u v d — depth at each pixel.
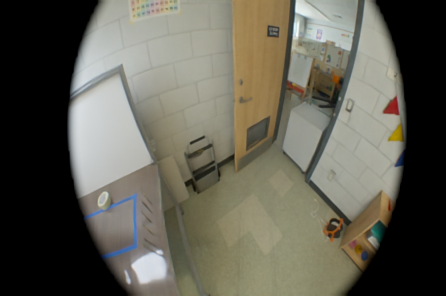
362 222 0.766
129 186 0.725
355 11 2.554
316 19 6.460
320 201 1.415
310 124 1.433
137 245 0.466
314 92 4.241
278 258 1.017
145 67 0.819
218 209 1.434
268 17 1.051
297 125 1.631
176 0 0.742
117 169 0.724
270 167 1.895
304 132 1.547
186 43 0.947
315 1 3.402
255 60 1.181
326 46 3.523
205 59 1.112
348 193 1.066
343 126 1.028
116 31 0.564
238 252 1.087
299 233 1.173
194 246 1.106
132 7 0.569
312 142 1.460
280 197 1.529
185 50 0.967
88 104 0.449
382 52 0.522
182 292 0.760
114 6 0.476
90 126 0.494
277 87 1.605
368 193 0.832
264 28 1.081
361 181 0.907
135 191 0.706
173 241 1.111
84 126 0.460
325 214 1.274
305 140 1.559
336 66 3.403
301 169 1.831
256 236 1.202
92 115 0.488
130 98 0.618
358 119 0.867
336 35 5.694
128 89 0.596
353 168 0.985
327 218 1.231
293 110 1.689
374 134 0.737
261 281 0.875
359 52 0.713
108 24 0.500
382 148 0.673
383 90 0.594
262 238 1.183
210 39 1.055
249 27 0.982
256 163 1.961
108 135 0.607
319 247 1.014
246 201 1.513
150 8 0.656
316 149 1.506
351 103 0.898
